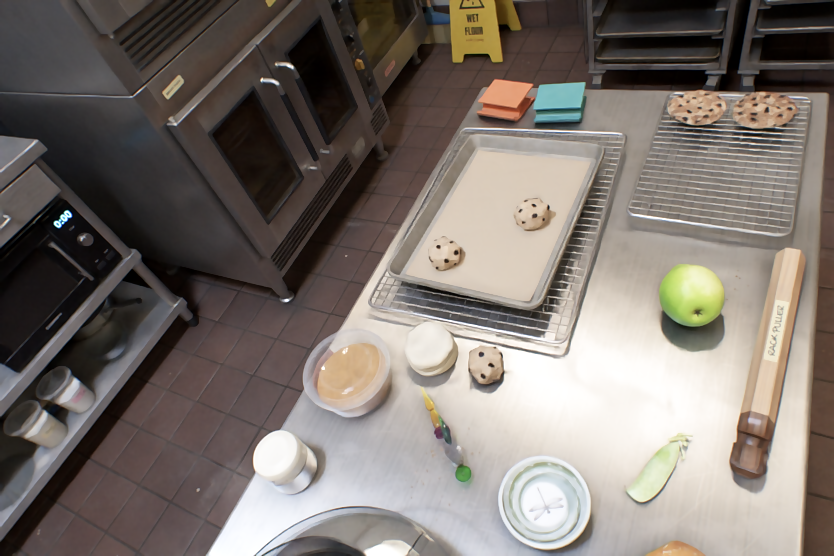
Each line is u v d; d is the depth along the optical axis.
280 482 0.651
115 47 1.362
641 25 2.173
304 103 1.923
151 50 1.442
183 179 1.652
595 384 0.670
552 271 0.737
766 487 0.553
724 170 0.828
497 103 1.039
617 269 0.767
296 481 0.663
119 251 1.885
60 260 1.721
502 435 0.660
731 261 0.727
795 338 0.640
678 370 0.653
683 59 2.116
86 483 1.885
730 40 2.017
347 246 2.294
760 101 0.856
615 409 0.644
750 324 0.665
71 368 2.047
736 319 0.674
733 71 2.345
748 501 0.549
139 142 1.589
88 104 1.542
